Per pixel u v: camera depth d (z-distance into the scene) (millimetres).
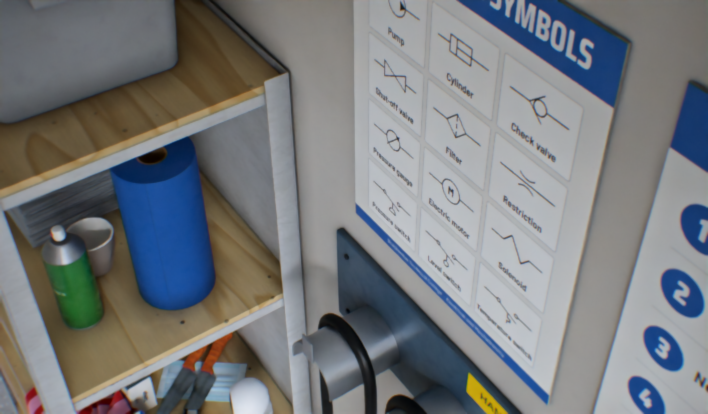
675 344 833
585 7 766
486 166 975
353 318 1346
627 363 904
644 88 746
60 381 1392
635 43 735
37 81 1215
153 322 1543
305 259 1549
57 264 1425
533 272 980
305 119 1324
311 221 1459
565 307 956
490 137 948
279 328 1794
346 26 1117
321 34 1179
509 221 980
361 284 1359
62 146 1205
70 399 1427
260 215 1626
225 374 1986
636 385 906
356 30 1092
